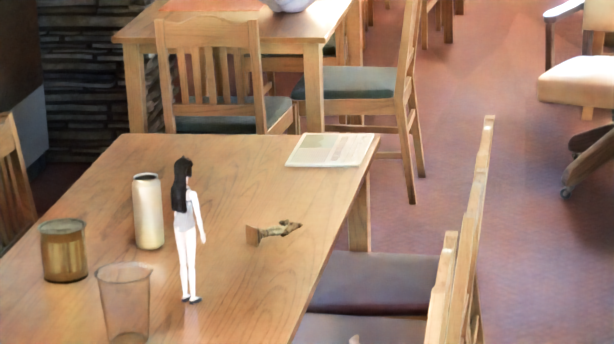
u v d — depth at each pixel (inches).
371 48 346.72
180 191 135.66
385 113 247.28
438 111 299.14
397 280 171.77
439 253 230.72
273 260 147.87
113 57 270.50
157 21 225.61
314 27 235.58
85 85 272.77
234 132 232.64
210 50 226.63
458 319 147.60
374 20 371.86
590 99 245.54
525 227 239.32
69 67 272.82
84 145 276.88
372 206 250.94
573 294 214.55
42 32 272.06
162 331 133.63
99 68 271.84
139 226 151.00
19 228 182.72
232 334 132.47
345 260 178.35
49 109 275.79
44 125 273.15
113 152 181.44
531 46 342.75
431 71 326.63
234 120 233.45
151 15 247.67
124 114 274.42
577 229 237.64
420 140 261.17
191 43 226.34
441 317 128.86
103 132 275.25
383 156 249.33
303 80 253.17
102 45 270.63
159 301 139.75
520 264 225.47
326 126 264.78
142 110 239.10
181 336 132.50
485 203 250.07
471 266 159.68
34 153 268.55
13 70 258.55
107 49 271.20
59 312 138.34
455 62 332.62
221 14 246.33
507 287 217.78
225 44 225.66
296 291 140.63
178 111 231.09
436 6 358.05
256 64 226.08
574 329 203.88
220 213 160.62
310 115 234.88
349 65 271.91
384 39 353.97
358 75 252.43
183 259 138.29
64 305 139.77
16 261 150.31
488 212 246.15
